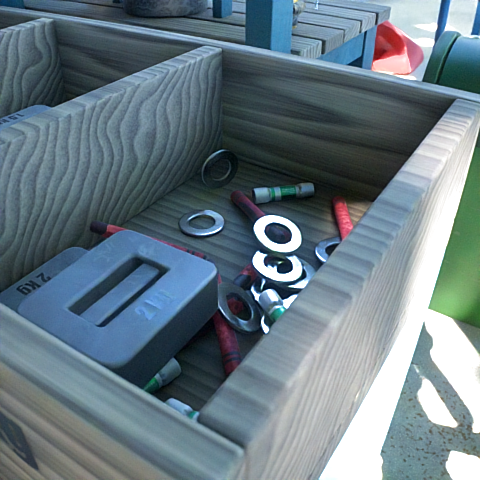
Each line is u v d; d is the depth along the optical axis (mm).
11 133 316
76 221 380
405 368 517
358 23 1053
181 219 431
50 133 333
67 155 352
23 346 176
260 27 811
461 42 812
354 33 1051
